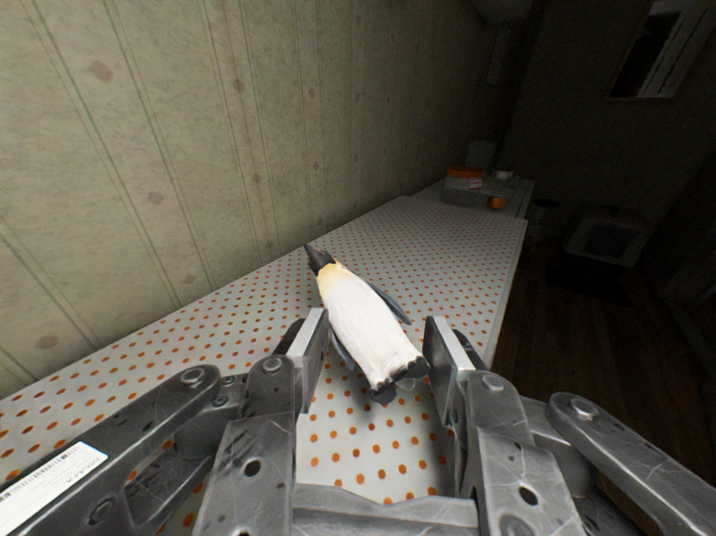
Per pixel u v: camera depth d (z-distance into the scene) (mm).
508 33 1265
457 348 83
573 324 1440
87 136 220
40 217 213
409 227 557
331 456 186
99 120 223
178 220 299
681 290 1593
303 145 419
